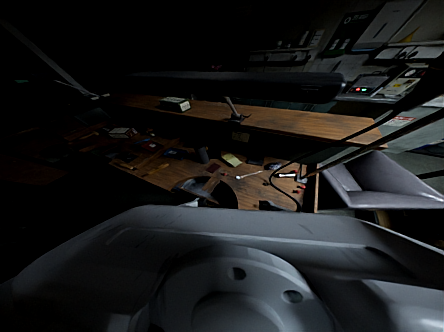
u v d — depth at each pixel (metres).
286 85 0.145
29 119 1.344
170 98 0.560
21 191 1.476
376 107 1.585
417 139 1.503
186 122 0.755
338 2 1.127
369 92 1.378
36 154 1.755
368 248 0.052
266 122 0.454
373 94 1.343
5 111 1.430
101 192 1.615
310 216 0.081
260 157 0.706
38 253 0.902
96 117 1.790
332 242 0.054
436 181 1.433
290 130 0.406
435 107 1.199
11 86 1.391
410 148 1.628
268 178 0.621
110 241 0.057
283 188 0.575
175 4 1.566
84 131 1.062
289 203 0.522
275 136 0.565
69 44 1.588
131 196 1.543
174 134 0.985
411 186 0.770
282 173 0.638
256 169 0.668
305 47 1.391
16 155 1.461
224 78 0.170
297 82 0.139
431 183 1.419
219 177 0.645
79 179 1.806
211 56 1.930
